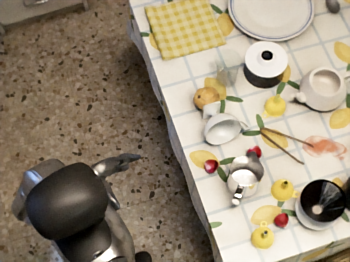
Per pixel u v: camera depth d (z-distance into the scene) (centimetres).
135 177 236.4
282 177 155.1
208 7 174.2
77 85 252.1
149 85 251.2
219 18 173.4
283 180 151.5
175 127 161.0
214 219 151.5
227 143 158.9
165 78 166.5
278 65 159.1
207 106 157.0
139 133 243.3
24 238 228.4
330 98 154.9
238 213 151.9
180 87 165.3
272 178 155.1
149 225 229.3
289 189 150.4
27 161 240.0
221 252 148.4
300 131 159.7
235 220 151.3
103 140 242.5
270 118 161.3
